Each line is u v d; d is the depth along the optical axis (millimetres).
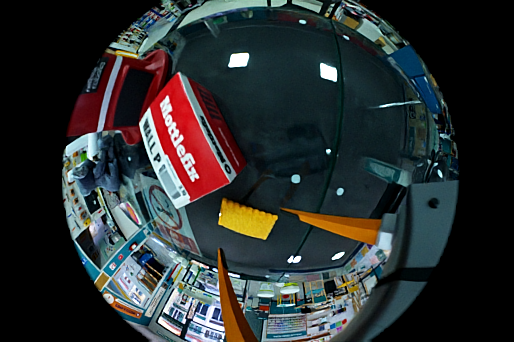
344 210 141
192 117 59
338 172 125
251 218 137
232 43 81
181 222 184
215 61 92
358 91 86
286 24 59
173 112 58
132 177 173
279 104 109
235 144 111
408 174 102
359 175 122
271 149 125
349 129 106
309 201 141
